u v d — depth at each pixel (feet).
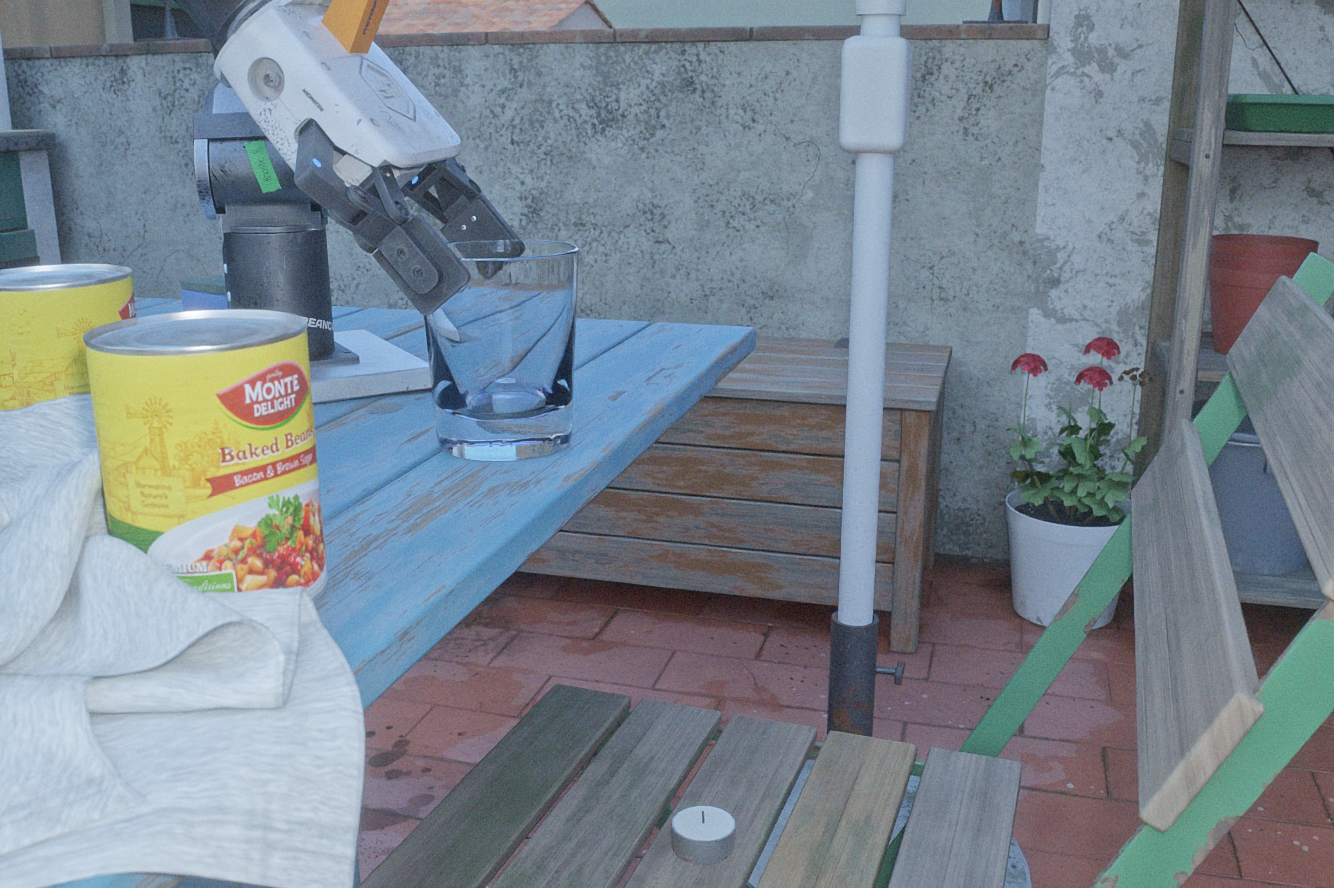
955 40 7.312
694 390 2.635
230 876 1.014
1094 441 7.135
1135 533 2.283
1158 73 7.042
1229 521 6.670
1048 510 7.281
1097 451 7.213
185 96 8.844
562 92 8.065
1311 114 5.978
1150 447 7.456
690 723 2.875
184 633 1.165
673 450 6.800
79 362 1.775
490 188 8.389
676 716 2.908
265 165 2.389
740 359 3.071
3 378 1.752
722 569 6.914
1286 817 5.131
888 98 3.731
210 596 1.326
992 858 2.351
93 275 1.875
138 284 9.403
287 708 1.184
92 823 0.987
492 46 8.110
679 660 6.646
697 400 2.668
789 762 2.704
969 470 8.004
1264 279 6.290
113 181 9.220
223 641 1.226
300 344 1.388
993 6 7.325
